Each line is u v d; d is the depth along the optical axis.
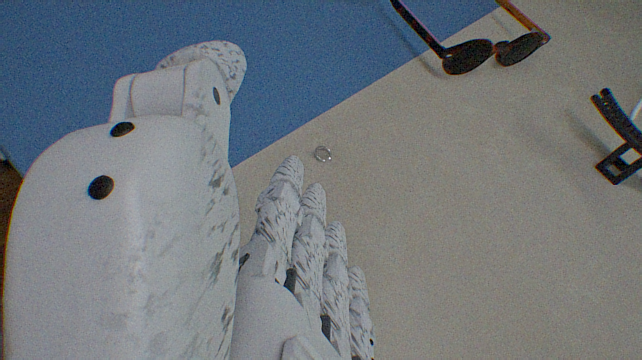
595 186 0.323
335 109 0.302
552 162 0.327
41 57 0.266
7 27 0.274
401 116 0.315
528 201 0.296
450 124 0.323
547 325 0.242
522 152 0.325
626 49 0.472
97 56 0.278
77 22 0.291
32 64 0.261
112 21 0.300
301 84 0.310
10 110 0.239
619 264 0.282
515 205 0.290
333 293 0.149
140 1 0.320
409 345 0.215
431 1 0.428
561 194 0.308
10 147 0.226
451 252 0.255
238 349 0.077
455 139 0.315
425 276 0.241
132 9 0.313
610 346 0.244
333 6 0.379
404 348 0.214
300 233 0.154
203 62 0.061
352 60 0.341
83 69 0.269
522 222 0.283
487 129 0.330
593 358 0.237
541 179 0.312
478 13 0.437
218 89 0.066
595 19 0.498
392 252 0.245
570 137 0.351
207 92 0.061
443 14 0.419
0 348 0.680
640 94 0.421
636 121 0.390
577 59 0.431
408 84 0.339
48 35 0.278
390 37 0.373
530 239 0.276
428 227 0.262
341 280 0.163
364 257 0.239
